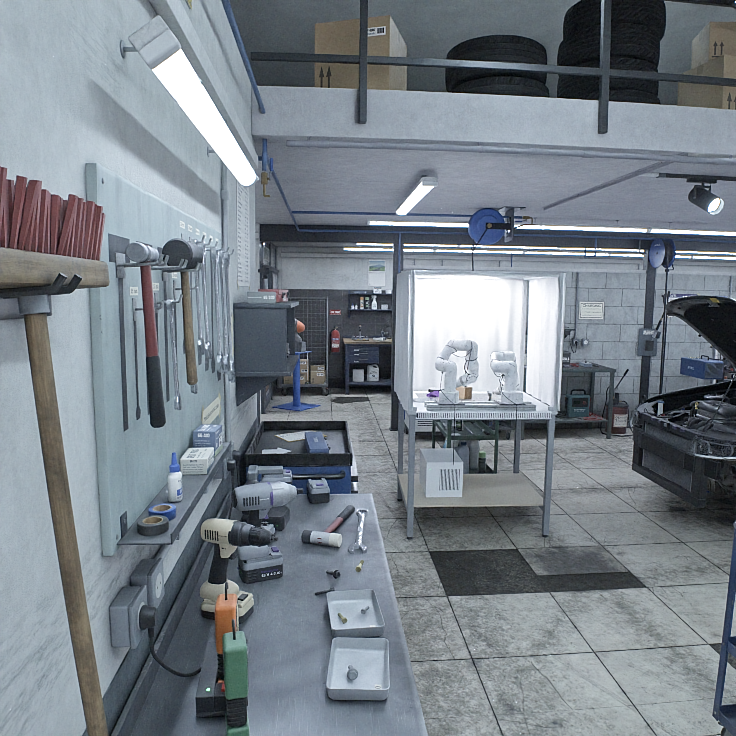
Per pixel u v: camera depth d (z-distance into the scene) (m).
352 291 10.579
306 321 10.577
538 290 4.541
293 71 6.963
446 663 2.735
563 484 5.392
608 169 3.744
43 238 0.650
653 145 3.215
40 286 0.648
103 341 0.980
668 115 3.202
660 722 2.325
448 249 9.774
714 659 2.739
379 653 1.315
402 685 1.206
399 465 4.885
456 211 5.812
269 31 5.865
